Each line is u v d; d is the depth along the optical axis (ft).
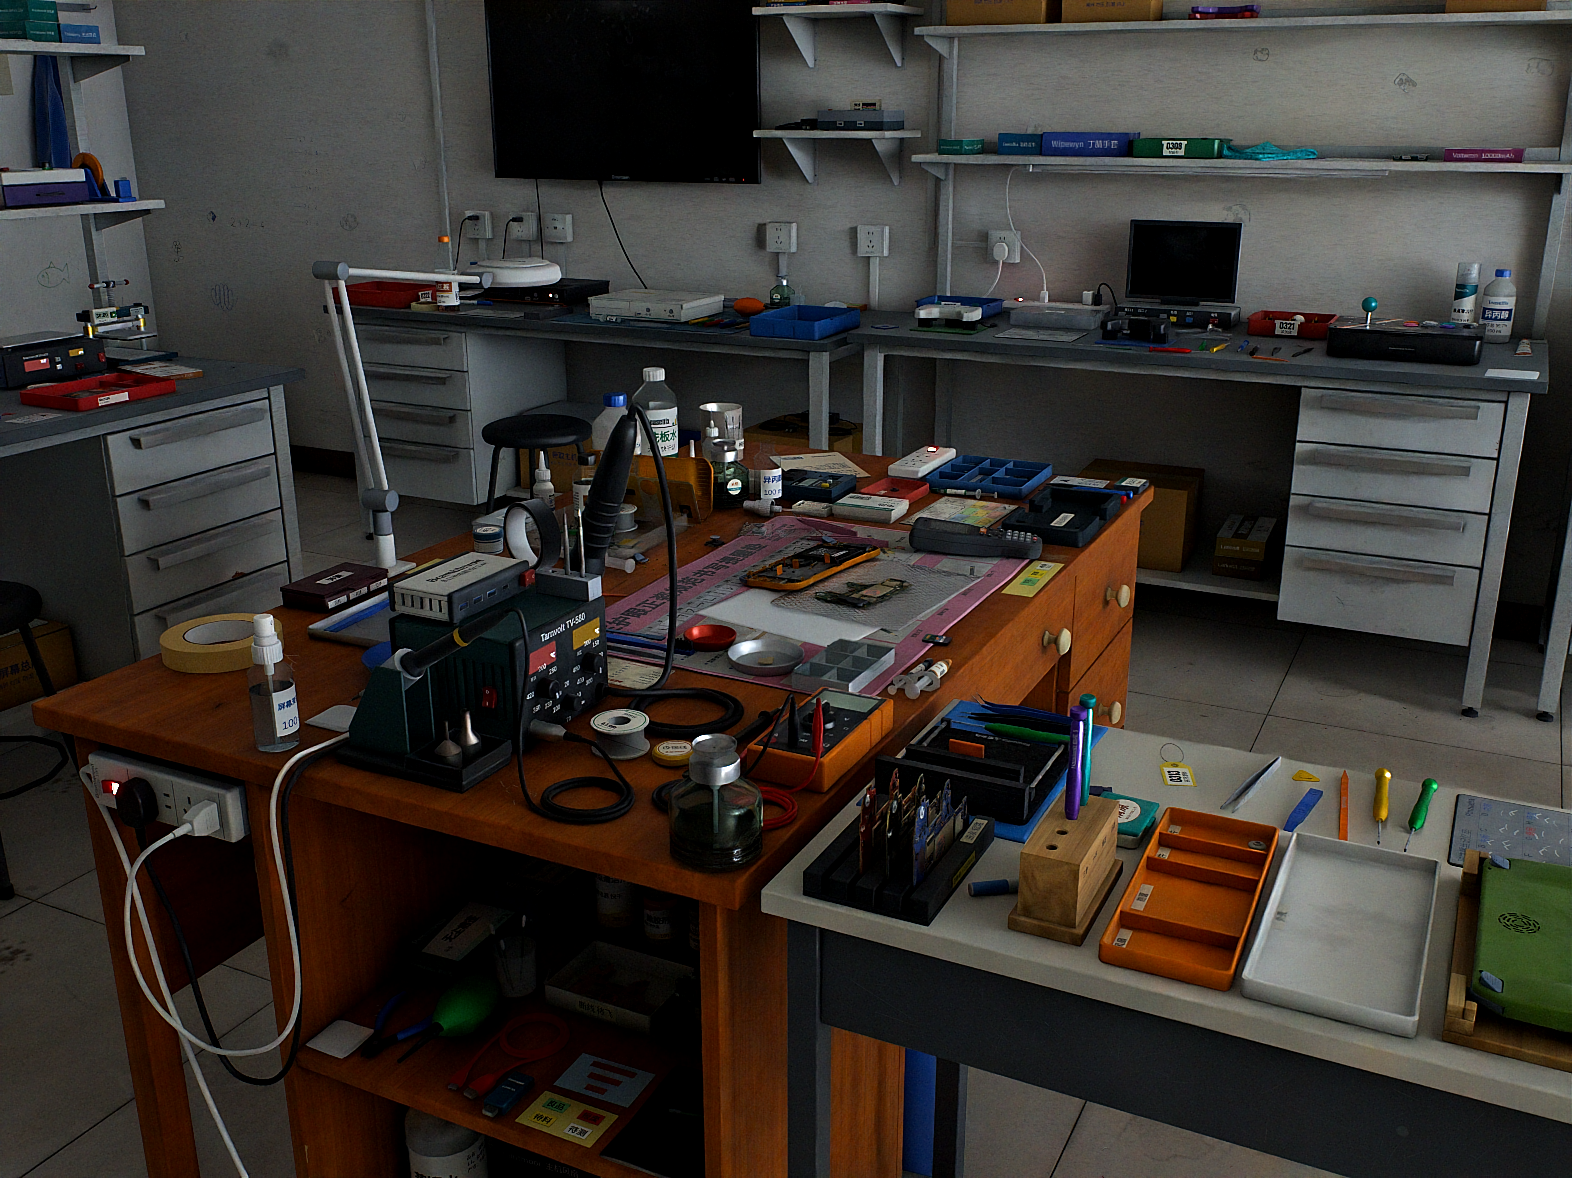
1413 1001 3.235
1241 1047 3.302
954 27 12.311
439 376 14.217
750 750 4.295
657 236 15.098
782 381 14.925
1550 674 10.710
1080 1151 6.394
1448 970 3.365
